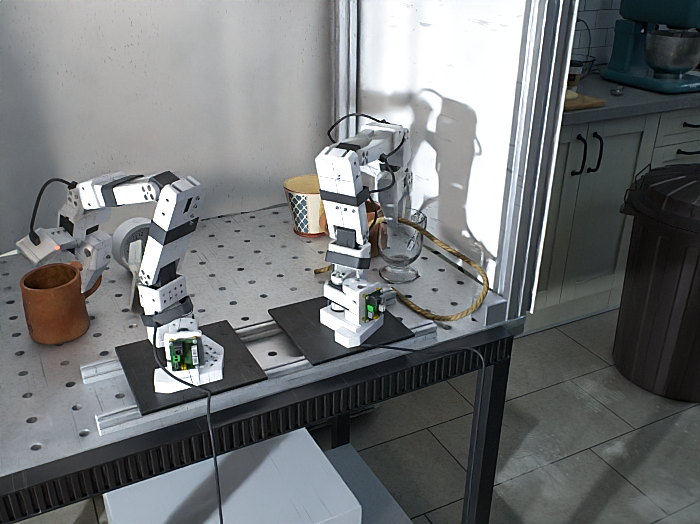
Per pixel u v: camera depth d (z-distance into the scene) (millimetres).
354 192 887
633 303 2347
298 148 1442
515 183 975
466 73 1089
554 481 1990
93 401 861
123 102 1242
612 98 2410
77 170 1249
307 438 1475
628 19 2617
